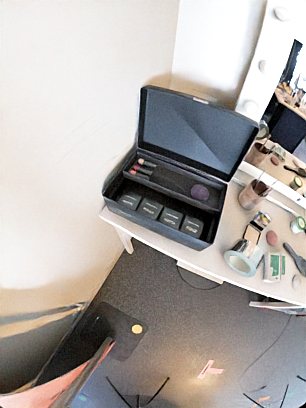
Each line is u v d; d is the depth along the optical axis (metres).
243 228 0.520
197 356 0.729
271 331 0.759
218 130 0.426
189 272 1.100
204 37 0.374
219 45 0.375
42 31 0.108
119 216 0.529
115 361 0.696
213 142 0.461
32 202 0.265
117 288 1.023
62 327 0.630
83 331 0.807
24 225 0.260
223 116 0.388
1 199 0.191
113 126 0.415
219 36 0.345
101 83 0.287
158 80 0.500
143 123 0.512
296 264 0.424
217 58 0.422
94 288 0.927
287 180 0.522
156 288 1.038
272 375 0.425
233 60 0.397
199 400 0.427
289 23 0.122
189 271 1.104
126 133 0.498
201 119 0.425
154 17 0.265
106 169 0.490
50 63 0.161
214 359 0.697
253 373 0.522
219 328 0.854
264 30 0.194
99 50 0.224
